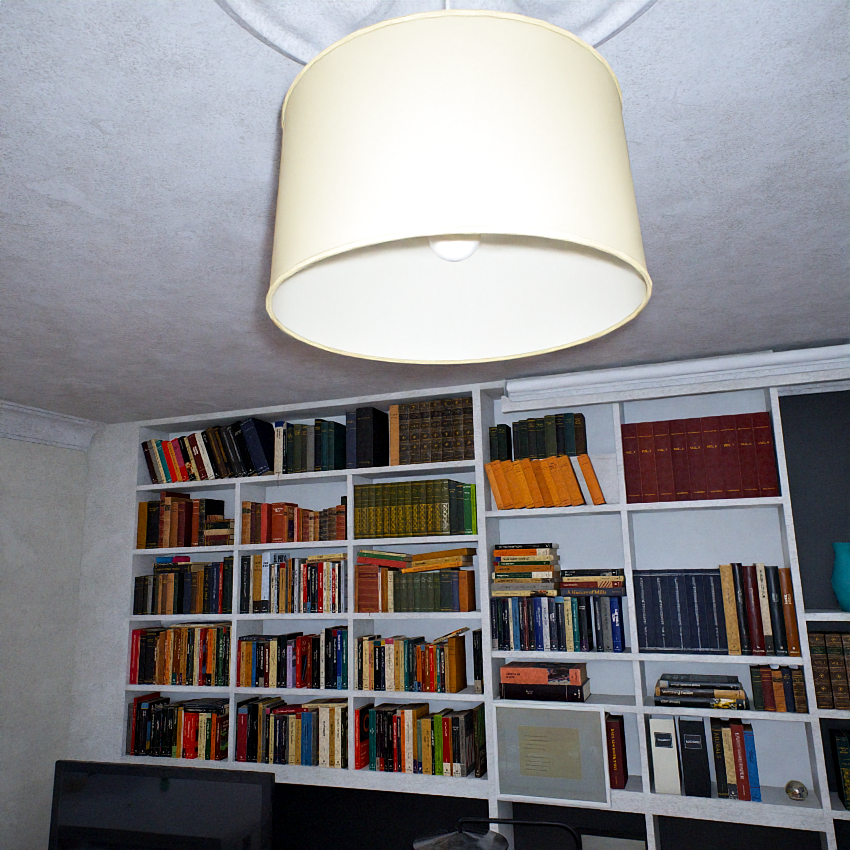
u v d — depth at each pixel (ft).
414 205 2.036
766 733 9.229
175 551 11.779
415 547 11.190
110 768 10.364
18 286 6.615
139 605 11.888
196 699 11.758
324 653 10.692
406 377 10.067
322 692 10.529
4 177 4.831
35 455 11.735
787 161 4.879
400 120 2.116
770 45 3.788
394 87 2.149
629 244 2.255
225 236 5.712
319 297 3.012
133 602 11.971
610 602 9.438
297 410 11.502
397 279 3.281
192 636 11.472
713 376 9.224
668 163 4.846
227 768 10.839
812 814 8.316
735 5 3.511
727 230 5.854
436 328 3.298
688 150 4.703
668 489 9.420
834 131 4.563
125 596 11.955
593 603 9.511
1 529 11.073
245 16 3.380
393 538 10.544
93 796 10.379
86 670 11.975
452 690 9.943
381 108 2.146
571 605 9.594
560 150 2.138
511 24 2.191
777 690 8.665
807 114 4.379
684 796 8.767
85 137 4.407
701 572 9.143
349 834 10.815
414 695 10.064
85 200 5.133
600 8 3.408
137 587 11.972
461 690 10.135
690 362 9.244
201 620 12.262
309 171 2.265
